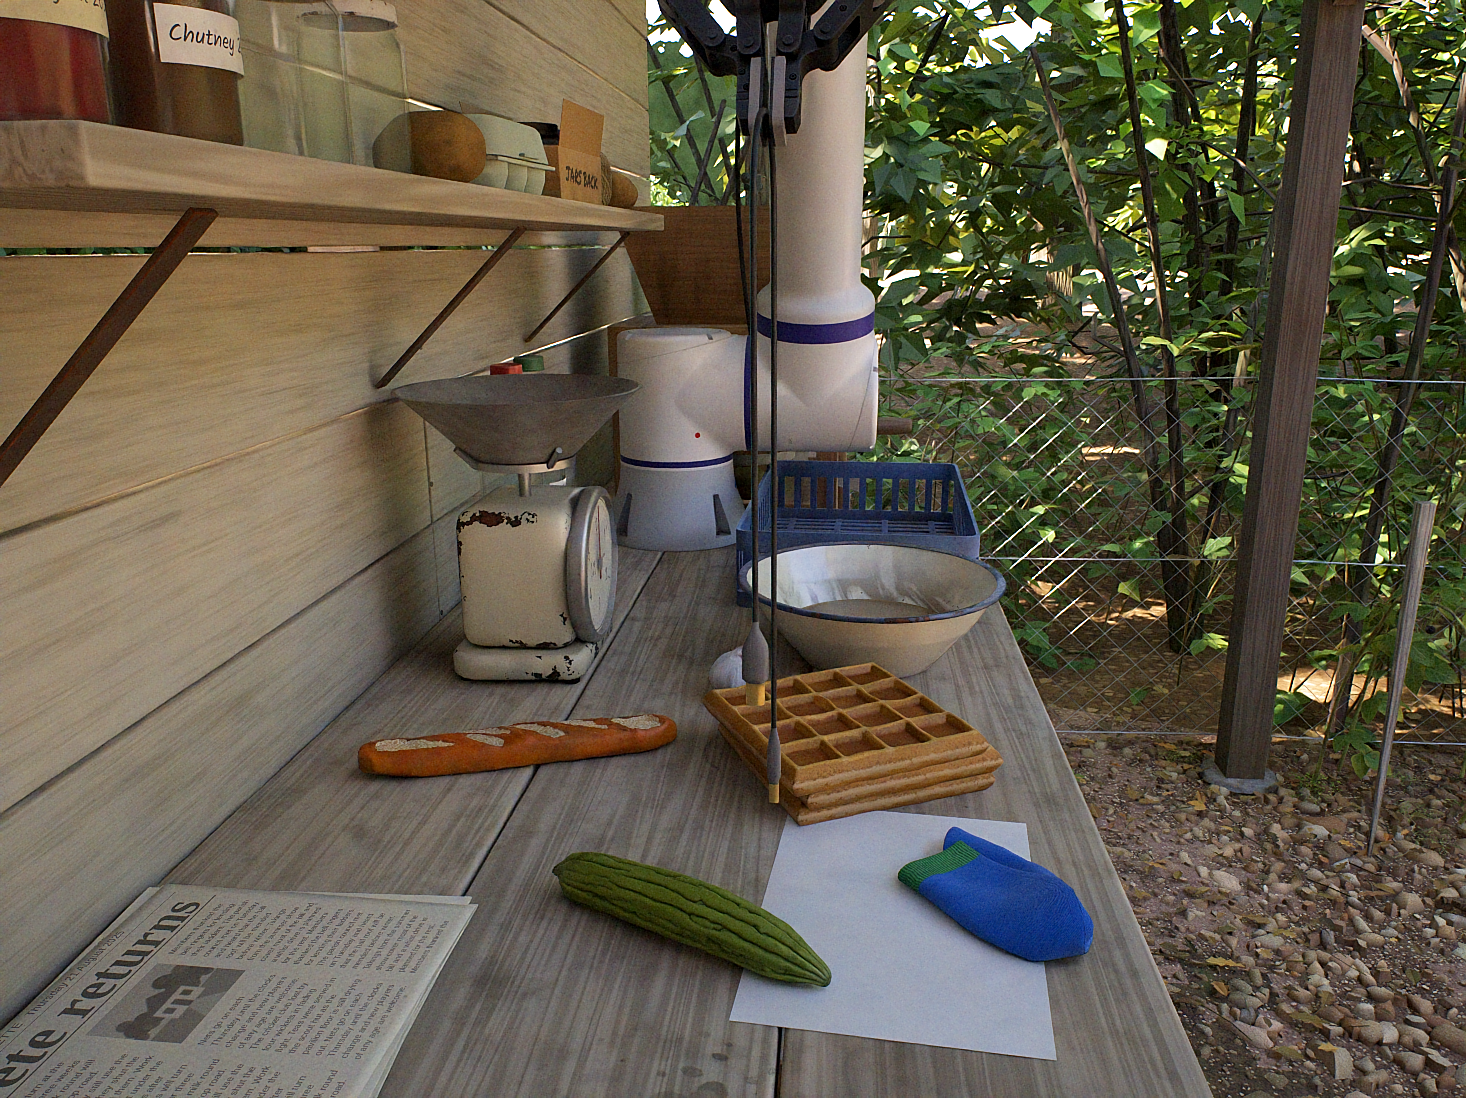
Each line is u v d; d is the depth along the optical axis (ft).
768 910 2.222
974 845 2.377
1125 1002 1.952
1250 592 8.286
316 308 3.018
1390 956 6.662
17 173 1.242
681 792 2.708
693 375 4.716
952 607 3.651
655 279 5.658
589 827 2.547
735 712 2.782
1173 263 12.313
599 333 6.549
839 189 4.343
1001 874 2.256
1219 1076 5.646
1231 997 6.222
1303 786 8.644
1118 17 8.666
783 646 3.690
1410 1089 5.626
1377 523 8.916
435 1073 1.792
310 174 1.745
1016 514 10.640
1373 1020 6.125
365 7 2.427
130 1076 1.758
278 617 2.855
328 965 2.027
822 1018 1.911
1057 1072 1.788
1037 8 10.249
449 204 2.361
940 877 2.249
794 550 3.837
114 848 2.216
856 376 4.663
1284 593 8.264
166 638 2.380
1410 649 7.597
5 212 1.900
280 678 2.866
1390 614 8.081
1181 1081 1.768
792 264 4.495
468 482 4.289
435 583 3.957
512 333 4.815
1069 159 10.977
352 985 1.970
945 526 5.206
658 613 4.026
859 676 3.074
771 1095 1.749
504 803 2.659
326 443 3.103
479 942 2.128
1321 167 7.489
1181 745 9.394
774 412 1.965
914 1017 1.913
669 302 5.720
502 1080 1.776
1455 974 6.432
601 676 3.439
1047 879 2.161
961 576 3.695
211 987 1.968
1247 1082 5.605
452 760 2.774
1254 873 7.499
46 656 2.019
